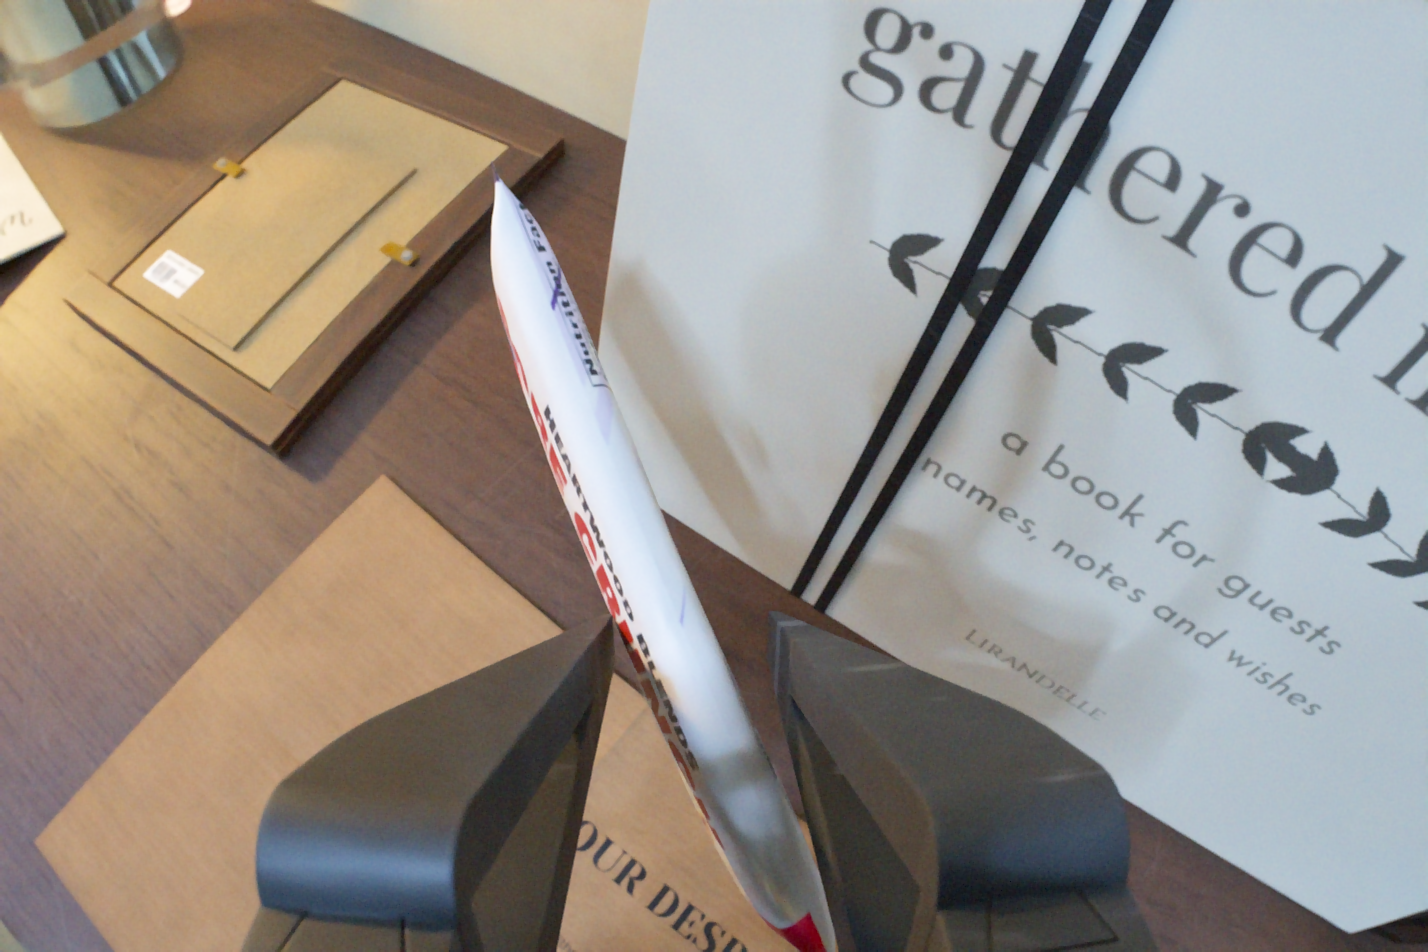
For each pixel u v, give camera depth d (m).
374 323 0.353
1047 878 0.068
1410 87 0.098
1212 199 0.127
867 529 0.227
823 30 0.145
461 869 0.067
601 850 0.276
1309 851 0.213
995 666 0.236
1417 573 0.145
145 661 0.287
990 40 0.131
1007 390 0.176
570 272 0.393
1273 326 0.135
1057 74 0.128
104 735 0.272
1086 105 0.129
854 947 0.095
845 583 0.248
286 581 0.306
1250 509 0.160
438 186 0.395
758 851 0.118
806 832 0.286
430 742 0.081
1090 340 0.158
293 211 0.376
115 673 0.283
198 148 0.414
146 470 0.324
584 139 0.437
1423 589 0.146
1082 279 0.150
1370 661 0.164
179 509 0.318
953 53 0.136
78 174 0.399
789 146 0.165
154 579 0.303
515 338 0.137
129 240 0.363
